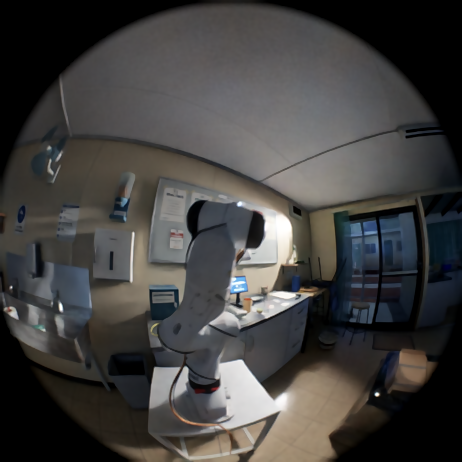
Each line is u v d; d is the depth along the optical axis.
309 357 1.182
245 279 1.354
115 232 0.680
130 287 0.797
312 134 0.781
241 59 0.274
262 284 1.598
